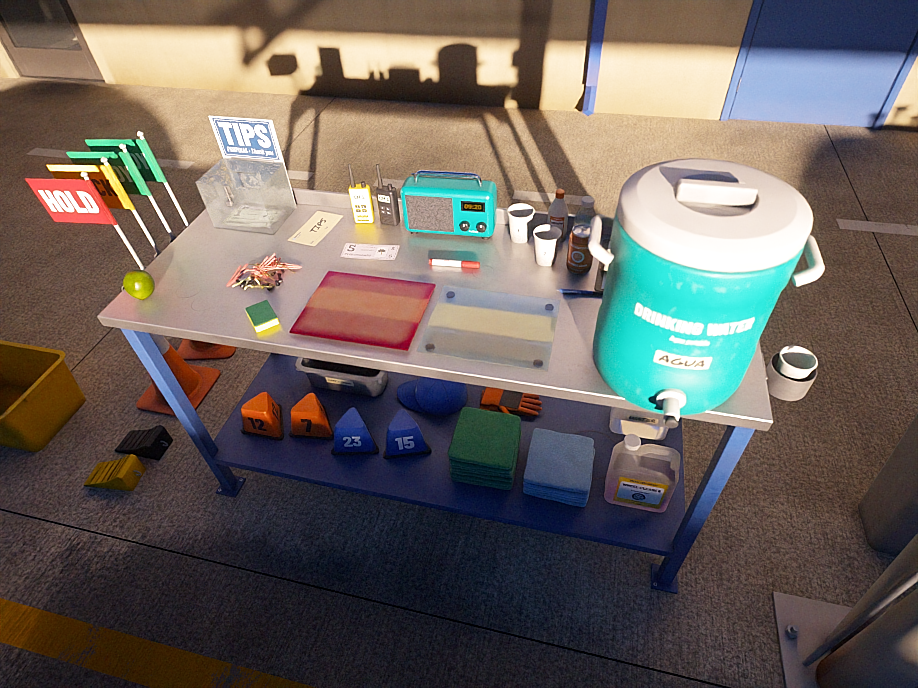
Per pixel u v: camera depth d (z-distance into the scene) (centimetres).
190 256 161.6
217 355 258.1
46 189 149.2
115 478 205.4
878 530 179.3
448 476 185.1
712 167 103.1
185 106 466.0
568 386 121.8
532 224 163.8
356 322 137.2
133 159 164.5
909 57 354.5
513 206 157.3
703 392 109.1
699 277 90.4
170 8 447.9
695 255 88.3
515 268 151.4
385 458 190.5
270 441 197.9
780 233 88.5
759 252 86.7
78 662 170.2
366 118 434.7
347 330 135.4
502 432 179.8
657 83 400.8
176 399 171.6
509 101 434.7
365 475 186.7
